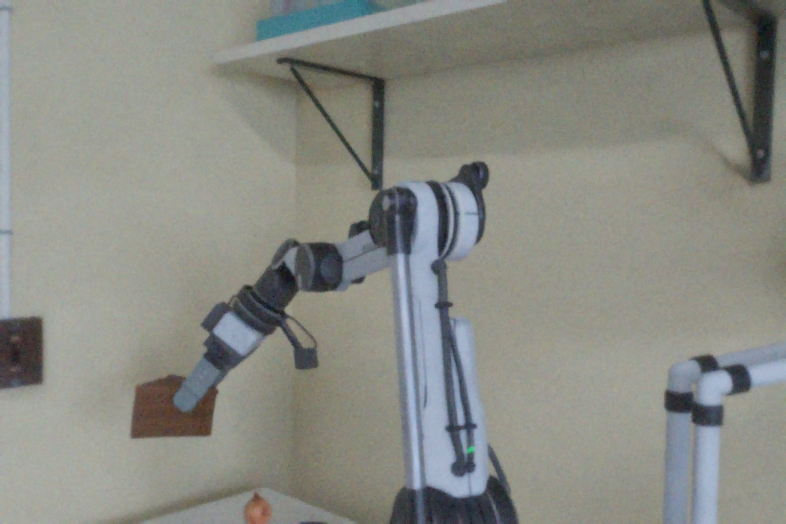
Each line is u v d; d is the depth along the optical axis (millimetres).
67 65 1120
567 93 1049
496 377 1138
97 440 1179
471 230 641
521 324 1107
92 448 1174
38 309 1106
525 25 920
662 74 960
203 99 1286
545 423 1084
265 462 1416
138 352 1222
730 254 909
